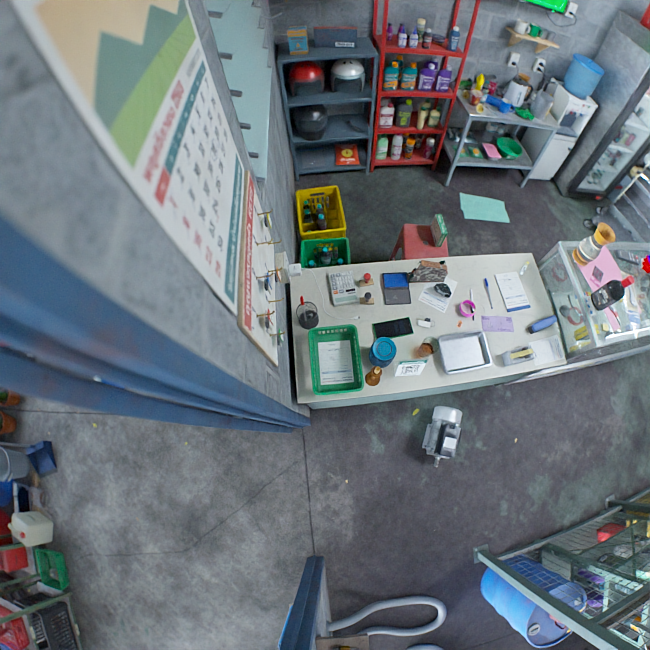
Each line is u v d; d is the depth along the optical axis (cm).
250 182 74.8
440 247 175.1
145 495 171.9
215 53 48.1
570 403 183.5
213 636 137.0
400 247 208.8
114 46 18.1
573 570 109.4
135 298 26.1
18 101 10.3
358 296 132.8
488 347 120.2
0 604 88.2
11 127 10.5
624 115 143.8
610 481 160.4
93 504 167.5
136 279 26.4
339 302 129.5
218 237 49.5
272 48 148.5
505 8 132.1
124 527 163.1
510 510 162.4
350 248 229.5
